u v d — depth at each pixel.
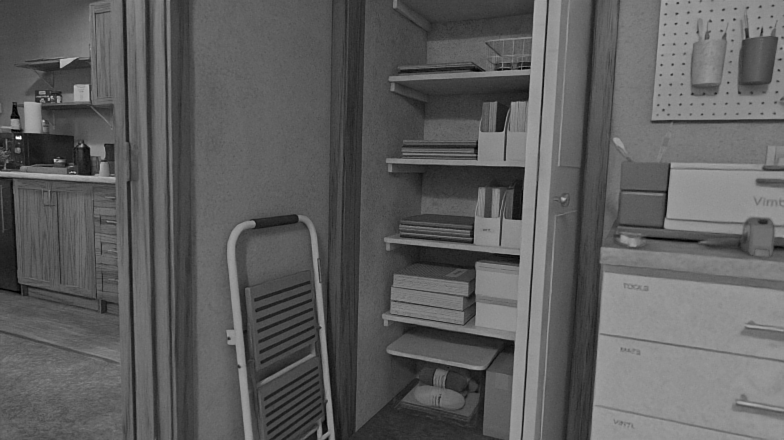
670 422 0.900
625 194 1.022
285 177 1.599
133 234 1.257
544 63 1.236
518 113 1.902
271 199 1.545
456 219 2.169
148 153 1.200
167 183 1.198
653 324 0.898
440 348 2.198
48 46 4.336
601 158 1.442
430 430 2.049
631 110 1.412
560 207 1.316
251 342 1.420
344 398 1.919
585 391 1.514
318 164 1.758
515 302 1.958
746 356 0.847
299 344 1.604
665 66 1.349
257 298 1.441
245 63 1.402
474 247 1.960
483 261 2.033
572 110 1.331
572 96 1.319
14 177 3.668
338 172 1.803
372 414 2.147
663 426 0.905
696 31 1.313
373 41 1.920
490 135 1.938
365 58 1.875
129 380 1.306
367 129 1.928
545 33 1.203
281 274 1.616
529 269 1.250
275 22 1.502
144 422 1.299
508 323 1.980
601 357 0.939
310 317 1.666
